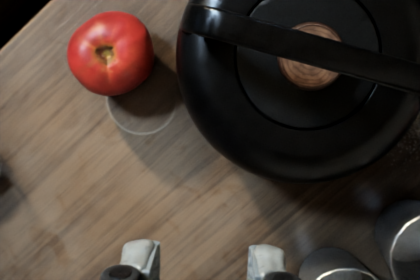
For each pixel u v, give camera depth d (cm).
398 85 29.8
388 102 37.1
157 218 48.0
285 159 37.8
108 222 48.2
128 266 19.3
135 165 47.5
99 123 47.2
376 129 37.3
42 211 48.2
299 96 37.3
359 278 47.8
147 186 47.7
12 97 47.1
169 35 46.2
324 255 45.4
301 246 47.9
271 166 38.2
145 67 42.1
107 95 43.3
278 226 47.8
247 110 37.4
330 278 47.9
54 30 46.4
